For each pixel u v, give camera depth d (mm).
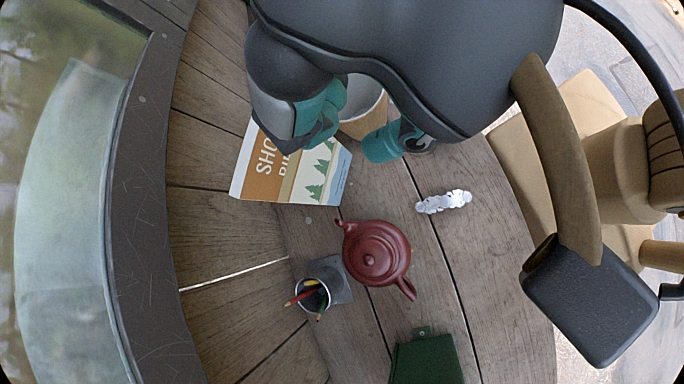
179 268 168
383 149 123
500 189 234
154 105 121
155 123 119
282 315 270
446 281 245
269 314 249
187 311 153
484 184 243
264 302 253
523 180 242
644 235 119
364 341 273
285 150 74
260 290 257
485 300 219
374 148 128
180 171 213
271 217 355
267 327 234
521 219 216
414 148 110
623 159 103
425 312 248
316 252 328
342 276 302
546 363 155
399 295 266
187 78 266
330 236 322
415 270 264
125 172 89
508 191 229
